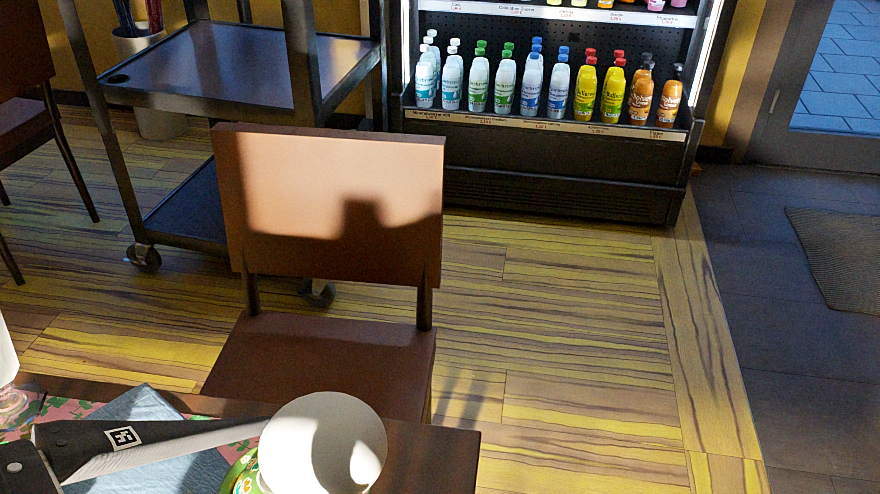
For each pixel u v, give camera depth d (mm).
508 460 1628
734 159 2814
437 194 1181
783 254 2320
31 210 2469
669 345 1953
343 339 1312
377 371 1246
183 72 1846
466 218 2470
